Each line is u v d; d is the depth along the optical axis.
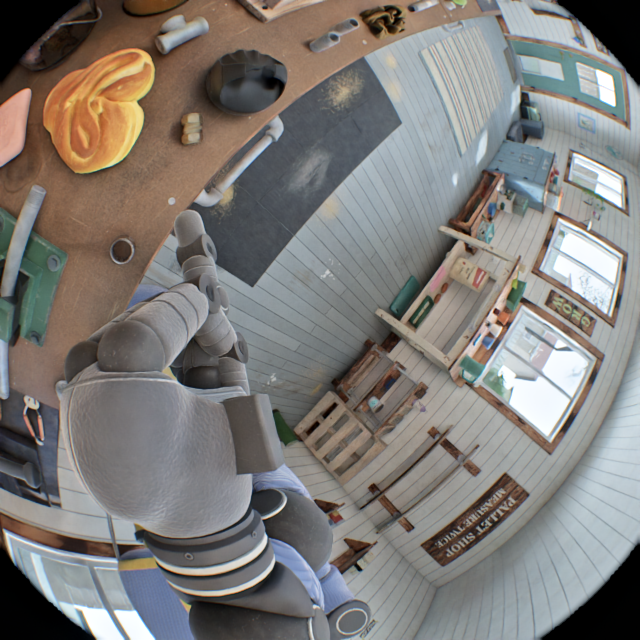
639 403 0.450
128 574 0.159
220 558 0.053
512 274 1.507
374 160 1.339
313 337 1.872
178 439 0.061
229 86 0.163
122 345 0.057
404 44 0.871
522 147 1.812
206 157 0.232
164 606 0.133
